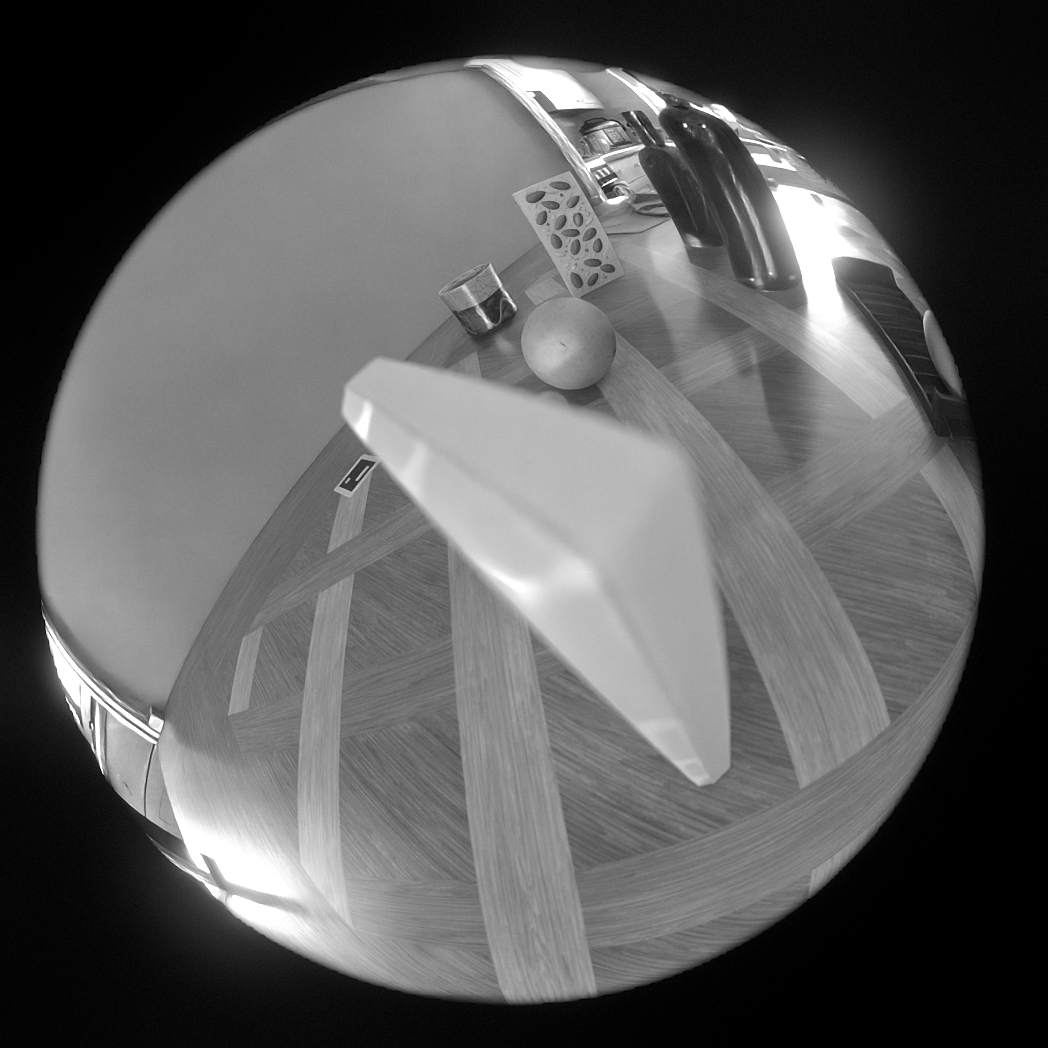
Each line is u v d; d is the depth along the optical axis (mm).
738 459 207
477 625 233
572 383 296
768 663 141
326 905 147
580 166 797
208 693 361
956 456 109
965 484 98
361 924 133
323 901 150
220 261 380
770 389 221
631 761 147
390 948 116
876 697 101
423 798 179
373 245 548
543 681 192
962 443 104
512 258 753
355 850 172
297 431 548
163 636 430
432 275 641
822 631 134
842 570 141
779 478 186
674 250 429
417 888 144
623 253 497
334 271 518
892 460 146
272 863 182
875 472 151
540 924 111
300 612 343
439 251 636
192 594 465
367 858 166
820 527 159
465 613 244
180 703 396
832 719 110
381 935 125
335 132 391
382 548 331
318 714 253
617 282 433
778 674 136
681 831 118
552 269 588
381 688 240
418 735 206
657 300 359
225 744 290
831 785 93
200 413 434
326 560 371
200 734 325
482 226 682
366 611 293
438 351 576
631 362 313
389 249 570
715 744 73
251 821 216
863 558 137
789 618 146
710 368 262
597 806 141
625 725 159
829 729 109
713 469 213
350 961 104
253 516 522
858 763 90
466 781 176
